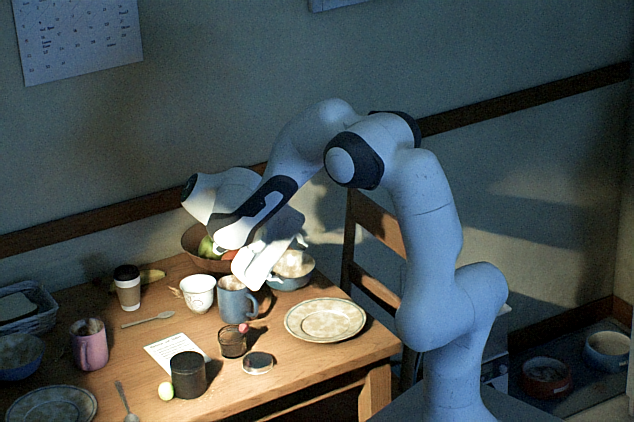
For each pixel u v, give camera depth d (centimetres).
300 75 325.7
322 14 321.9
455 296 222.5
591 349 399.7
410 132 229.4
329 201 346.8
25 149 294.1
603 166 398.4
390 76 340.9
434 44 344.4
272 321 295.6
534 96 369.0
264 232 268.5
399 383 316.5
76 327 281.8
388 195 357.0
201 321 297.0
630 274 414.3
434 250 221.4
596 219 406.4
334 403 313.2
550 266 403.8
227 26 309.1
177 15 300.9
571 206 397.9
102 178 307.6
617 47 381.0
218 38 309.1
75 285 315.4
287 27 318.1
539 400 386.0
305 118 232.1
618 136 396.5
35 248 303.8
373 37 333.0
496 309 230.2
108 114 301.7
